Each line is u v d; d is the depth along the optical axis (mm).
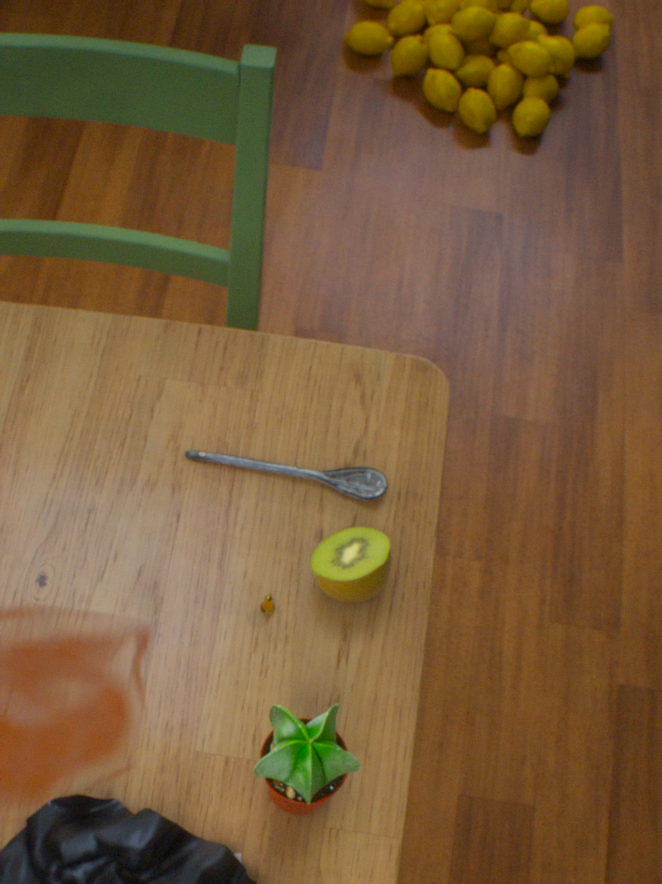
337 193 1938
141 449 911
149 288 1870
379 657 854
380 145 1977
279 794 769
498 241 1904
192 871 778
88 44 949
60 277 1880
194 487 900
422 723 1626
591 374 1815
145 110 1003
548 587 1693
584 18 2042
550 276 1880
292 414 921
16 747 833
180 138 1983
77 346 944
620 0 2131
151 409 923
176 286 1871
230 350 941
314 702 843
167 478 903
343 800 820
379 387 929
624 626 1672
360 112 2005
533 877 1555
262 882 802
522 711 1631
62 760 830
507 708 1633
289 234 1907
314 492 898
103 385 931
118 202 1933
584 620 1675
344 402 924
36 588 873
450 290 1868
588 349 1831
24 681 849
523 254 1895
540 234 1911
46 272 1884
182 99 981
